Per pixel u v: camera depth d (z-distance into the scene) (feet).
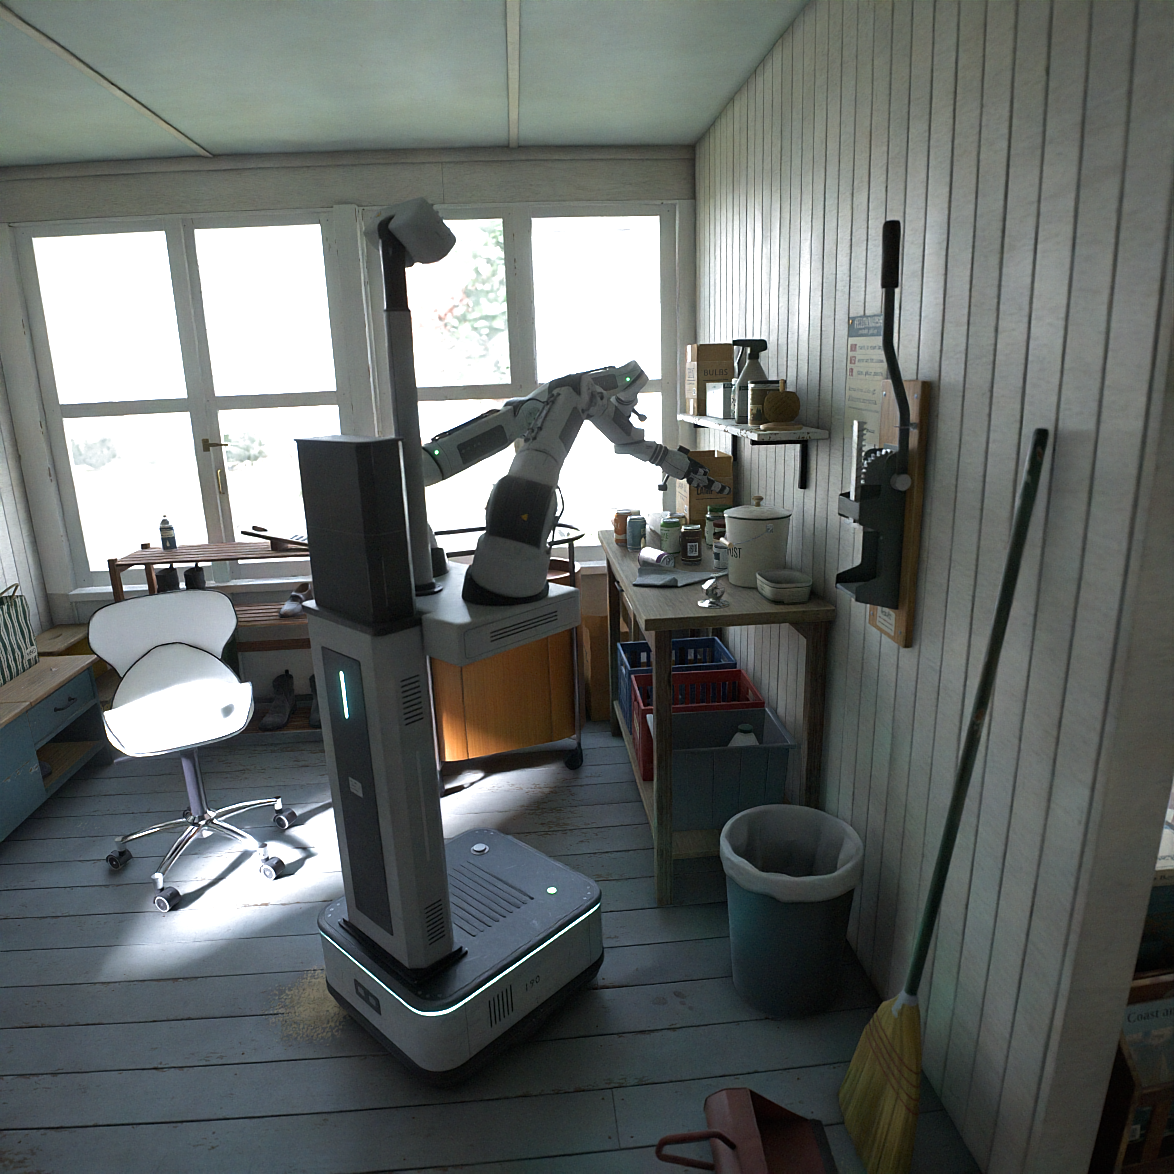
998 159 4.116
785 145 7.305
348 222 10.559
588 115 9.379
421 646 4.990
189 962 6.828
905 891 5.713
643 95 8.730
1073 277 3.621
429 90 8.335
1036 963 4.168
